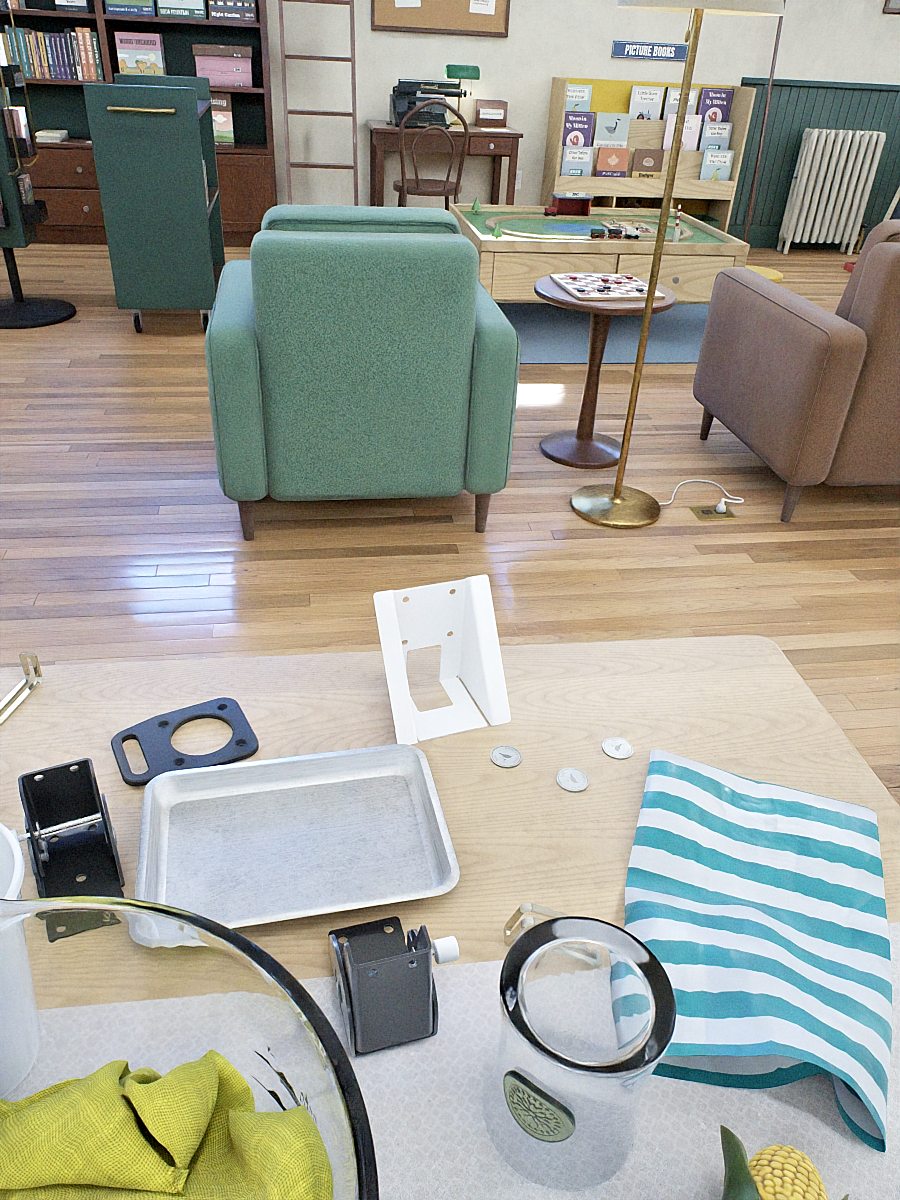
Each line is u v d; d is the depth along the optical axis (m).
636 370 2.476
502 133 5.219
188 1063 0.346
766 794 0.649
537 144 5.761
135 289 3.782
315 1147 0.307
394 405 2.231
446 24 5.307
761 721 0.726
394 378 2.194
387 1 5.198
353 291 2.068
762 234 6.296
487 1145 0.439
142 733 0.670
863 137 5.860
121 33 4.877
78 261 5.049
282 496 2.335
